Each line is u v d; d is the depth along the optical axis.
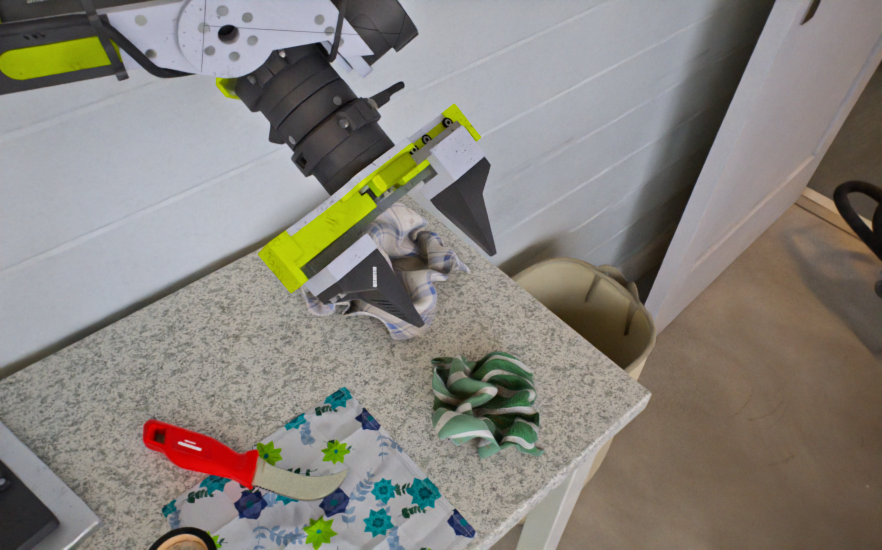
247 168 0.860
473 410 0.769
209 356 0.807
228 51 0.410
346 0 0.419
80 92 0.671
